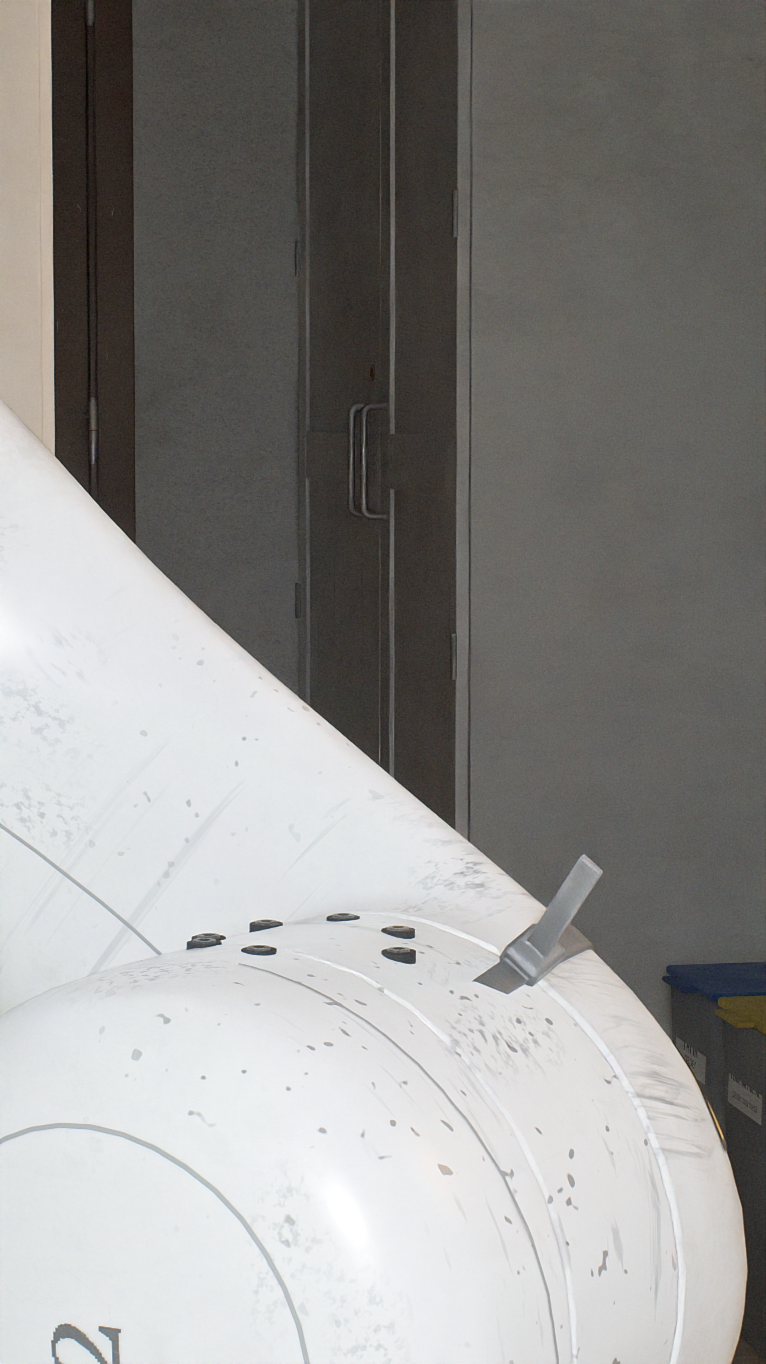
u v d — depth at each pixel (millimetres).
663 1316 402
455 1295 361
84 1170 370
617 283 4091
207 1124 364
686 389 4121
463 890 434
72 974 462
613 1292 389
